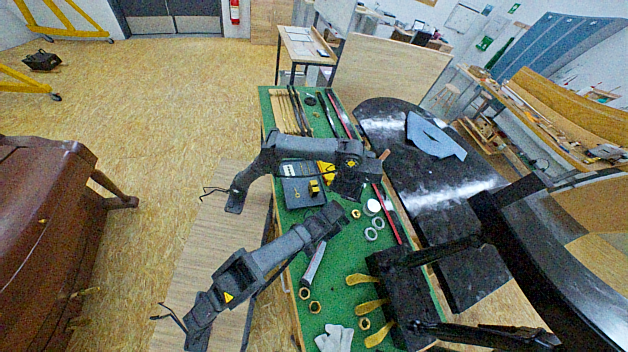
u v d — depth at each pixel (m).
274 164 0.546
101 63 2.386
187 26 3.175
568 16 2.755
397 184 1.011
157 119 1.949
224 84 2.500
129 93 2.111
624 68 2.644
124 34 2.818
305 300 0.625
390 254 0.678
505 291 1.514
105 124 1.785
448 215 0.918
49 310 0.790
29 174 0.641
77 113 1.797
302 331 0.570
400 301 0.587
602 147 1.646
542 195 1.199
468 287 0.719
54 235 0.654
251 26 3.104
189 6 2.921
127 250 1.212
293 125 1.096
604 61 2.751
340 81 1.778
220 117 2.126
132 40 2.895
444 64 1.830
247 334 0.998
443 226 0.875
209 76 2.557
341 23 1.226
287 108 1.176
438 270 0.758
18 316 0.545
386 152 0.756
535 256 0.245
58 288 0.833
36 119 1.656
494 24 3.858
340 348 0.526
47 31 2.370
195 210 1.484
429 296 0.609
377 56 1.625
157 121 1.933
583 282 0.234
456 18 3.873
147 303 1.068
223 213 0.807
